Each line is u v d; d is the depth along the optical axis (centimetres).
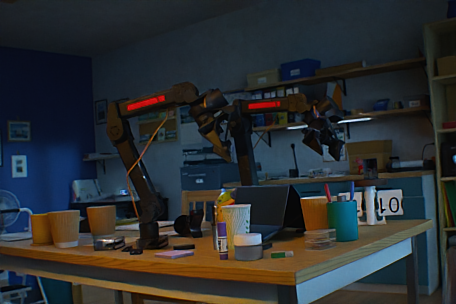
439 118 375.9
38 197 593.0
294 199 155.7
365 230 153.3
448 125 365.4
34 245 166.2
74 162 637.0
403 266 359.5
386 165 392.4
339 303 354.2
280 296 106.8
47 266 161.1
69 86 637.9
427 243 350.7
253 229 154.8
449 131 362.3
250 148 190.1
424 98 383.8
